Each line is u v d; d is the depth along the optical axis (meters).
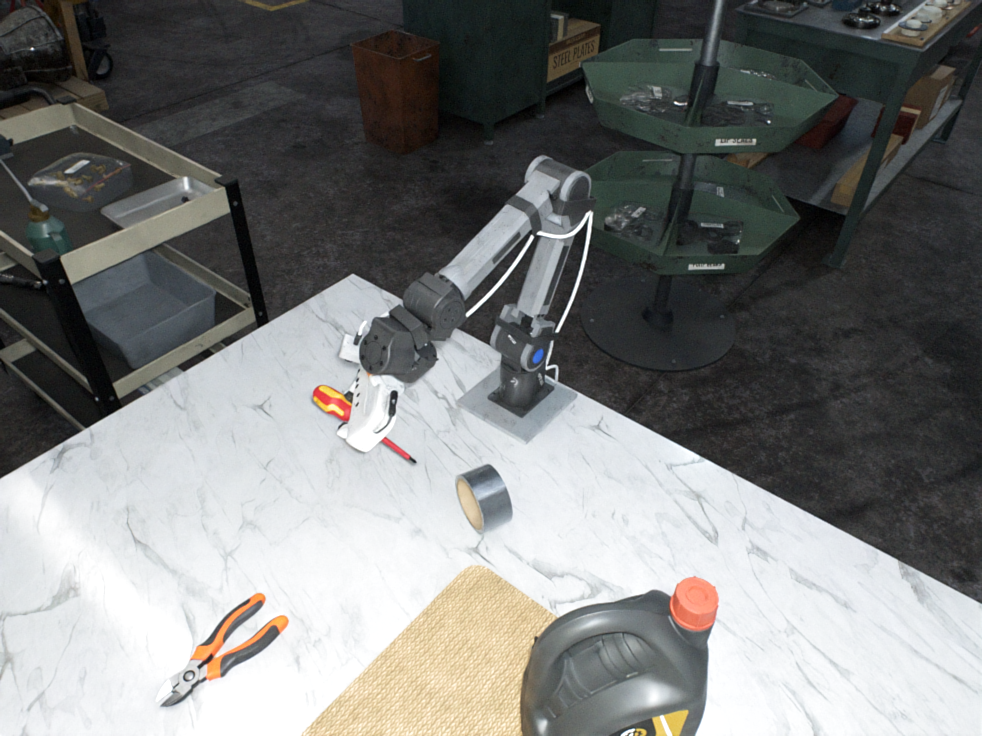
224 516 1.183
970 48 5.349
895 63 2.714
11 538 1.147
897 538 2.152
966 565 2.087
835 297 3.038
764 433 2.458
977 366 2.728
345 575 1.106
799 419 2.509
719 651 1.025
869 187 2.952
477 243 1.098
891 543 2.139
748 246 2.481
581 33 4.335
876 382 2.654
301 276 3.094
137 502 1.202
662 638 0.774
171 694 0.970
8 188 1.961
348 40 5.284
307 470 1.257
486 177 3.771
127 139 2.109
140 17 5.600
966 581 2.048
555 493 1.228
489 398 1.374
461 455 1.287
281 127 4.181
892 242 3.362
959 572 2.070
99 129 2.192
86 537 1.150
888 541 2.144
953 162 3.975
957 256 3.283
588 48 4.454
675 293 3.008
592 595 1.087
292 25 5.513
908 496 2.269
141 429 1.322
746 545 1.157
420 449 1.296
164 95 4.497
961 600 1.090
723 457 2.376
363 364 1.048
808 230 3.430
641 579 1.109
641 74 2.348
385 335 1.024
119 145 2.159
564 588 1.095
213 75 4.750
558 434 1.328
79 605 1.063
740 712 0.963
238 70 4.821
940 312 2.972
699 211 2.563
